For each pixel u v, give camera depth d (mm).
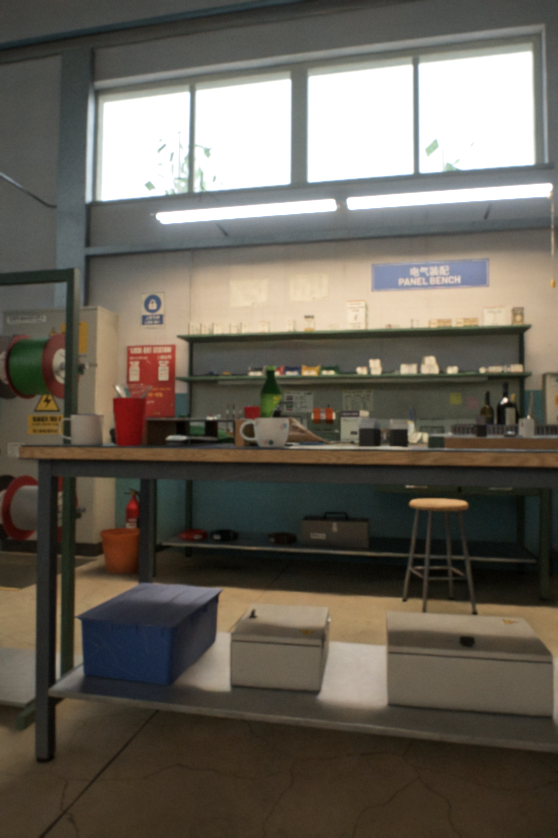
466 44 4129
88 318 4219
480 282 3962
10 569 3742
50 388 1958
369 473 1374
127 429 1504
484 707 1417
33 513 1951
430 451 1307
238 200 3663
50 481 1547
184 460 1426
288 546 3613
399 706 1452
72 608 1953
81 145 4565
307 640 1539
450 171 4005
